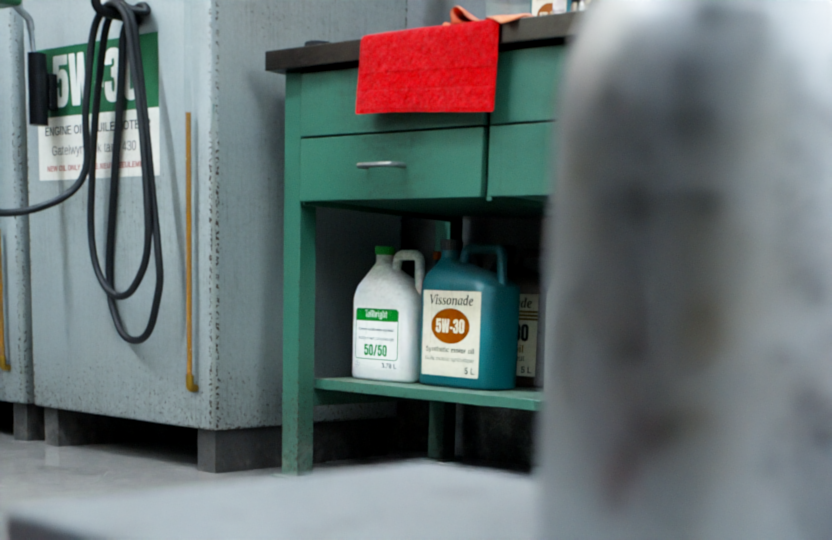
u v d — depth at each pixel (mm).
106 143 2856
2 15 3042
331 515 610
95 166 2838
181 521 579
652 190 442
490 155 2315
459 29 2284
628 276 453
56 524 569
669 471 454
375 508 634
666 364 448
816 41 419
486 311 2537
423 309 2647
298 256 2670
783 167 425
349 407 3082
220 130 2646
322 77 2548
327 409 3023
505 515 629
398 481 730
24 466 2798
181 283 2757
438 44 2314
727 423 443
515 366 2619
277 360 2871
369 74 2423
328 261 2953
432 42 2323
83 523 565
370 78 2422
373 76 2417
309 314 2716
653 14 440
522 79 2251
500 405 2449
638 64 442
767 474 444
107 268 2887
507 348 2588
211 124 2636
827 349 437
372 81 2419
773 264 431
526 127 2259
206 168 2660
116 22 2782
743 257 432
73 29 2879
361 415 3121
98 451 3099
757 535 448
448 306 2593
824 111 421
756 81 422
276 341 2860
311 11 2798
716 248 434
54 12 2915
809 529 449
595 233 463
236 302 2749
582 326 474
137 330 2873
